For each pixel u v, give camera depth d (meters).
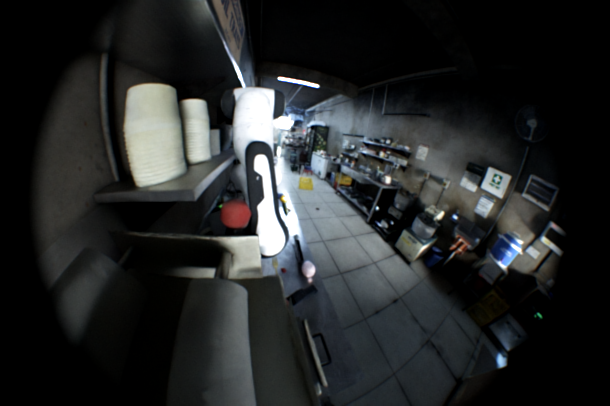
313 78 2.754
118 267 0.054
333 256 1.695
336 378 0.189
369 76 2.334
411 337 0.667
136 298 0.060
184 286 0.134
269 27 1.167
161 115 0.127
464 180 1.083
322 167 4.515
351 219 2.585
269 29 1.215
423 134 1.663
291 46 1.712
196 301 0.066
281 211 0.997
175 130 0.163
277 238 0.258
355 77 2.597
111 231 0.079
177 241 0.115
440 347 0.461
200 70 0.233
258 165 0.247
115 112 0.104
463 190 1.110
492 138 0.589
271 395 0.051
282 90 4.557
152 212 0.213
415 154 1.898
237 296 0.087
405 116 1.941
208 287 0.078
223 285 0.086
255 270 0.167
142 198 0.132
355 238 2.065
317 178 4.841
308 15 0.901
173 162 0.173
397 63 1.460
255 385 0.057
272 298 0.153
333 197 3.465
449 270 1.201
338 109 4.318
